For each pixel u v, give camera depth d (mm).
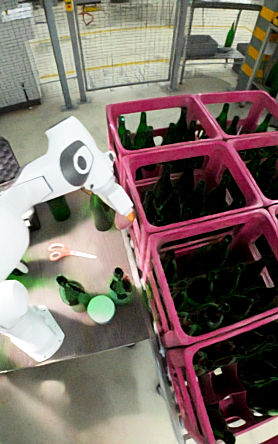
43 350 816
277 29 1688
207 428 459
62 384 1341
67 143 494
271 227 698
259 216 729
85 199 1163
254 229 785
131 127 2341
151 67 2920
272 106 1014
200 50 2442
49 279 983
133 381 1356
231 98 1042
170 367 806
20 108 2513
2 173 998
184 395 633
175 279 883
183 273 998
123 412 1274
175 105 1018
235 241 898
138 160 835
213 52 2489
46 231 1084
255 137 870
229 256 1001
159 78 2788
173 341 626
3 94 2289
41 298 947
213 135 907
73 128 512
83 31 3543
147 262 770
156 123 2374
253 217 741
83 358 1414
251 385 694
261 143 906
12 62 2037
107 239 1068
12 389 1313
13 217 339
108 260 1023
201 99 1015
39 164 495
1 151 933
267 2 1753
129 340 878
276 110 998
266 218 712
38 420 1239
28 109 2509
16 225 338
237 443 1175
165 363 955
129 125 2355
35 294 954
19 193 494
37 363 833
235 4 1959
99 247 1050
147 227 687
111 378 1363
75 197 1169
